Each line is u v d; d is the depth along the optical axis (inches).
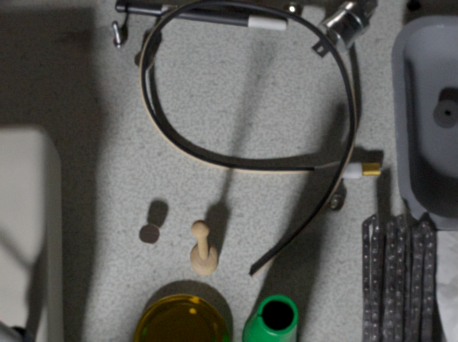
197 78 31.90
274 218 30.62
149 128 31.41
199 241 27.14
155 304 29.44
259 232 30.49
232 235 30.46
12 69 31.94
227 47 32.22
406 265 29.00
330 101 31.72
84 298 29.86
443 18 31.31
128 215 30.60
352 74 32.00
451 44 31.84
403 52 31.01
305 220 30.34
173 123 31.46
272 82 31.89
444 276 29.06
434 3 32.76
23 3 32.62
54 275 27.85
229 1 32.28
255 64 32.06
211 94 31.75
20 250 26.85
